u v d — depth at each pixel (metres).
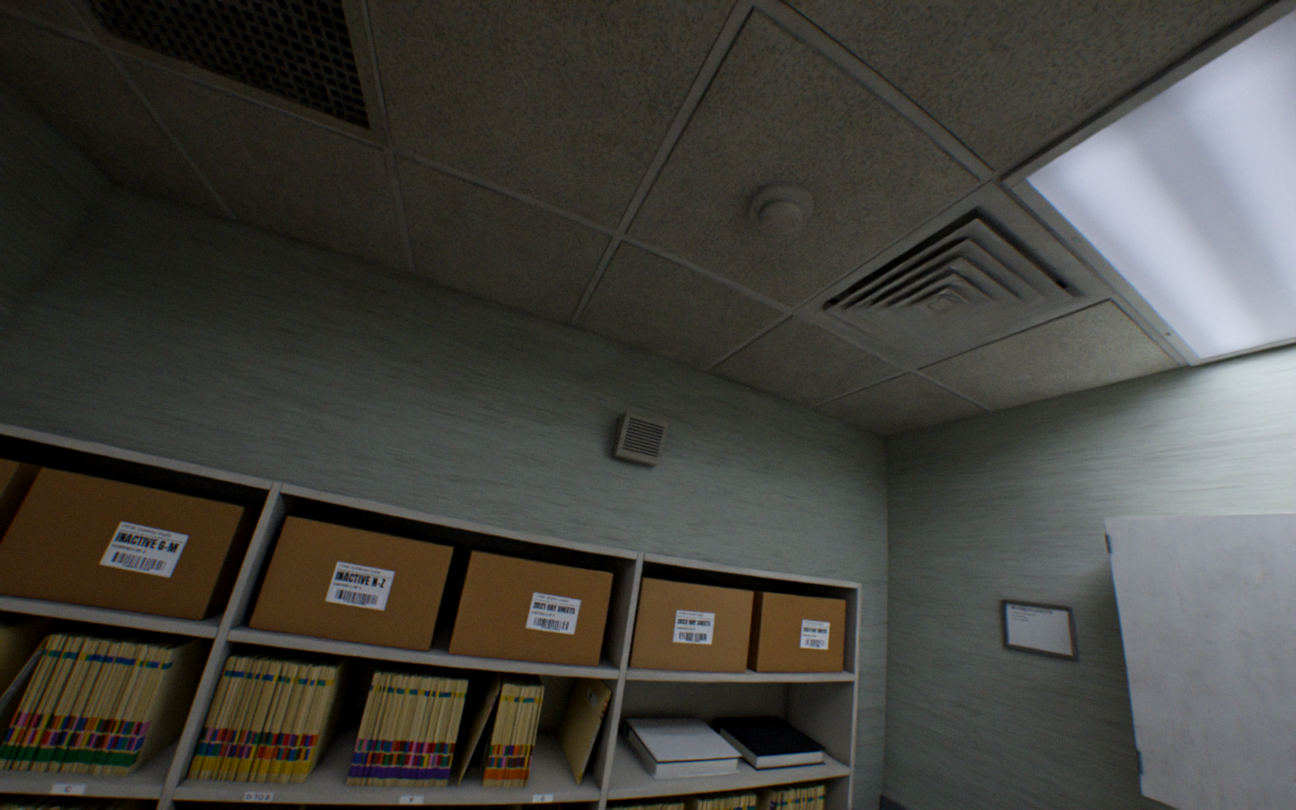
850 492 1.980
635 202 0.970
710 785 1.052
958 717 1.477
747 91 0.675
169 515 0.770
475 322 1.456
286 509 0.897
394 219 1.125
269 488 0.838
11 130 0.818
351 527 0.926
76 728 0.641
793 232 0.953
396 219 1.125
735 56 0.624
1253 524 0.778
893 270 1.020
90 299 1.011
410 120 0.814
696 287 1.245
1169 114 0.553
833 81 0.632
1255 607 0.747
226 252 1.180
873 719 1.720
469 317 1.451
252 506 0.900
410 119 0.812
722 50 0.623
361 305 1.313
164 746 0.746
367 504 0.910
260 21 0.718
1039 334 1.136
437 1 0.597
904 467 2.029
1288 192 0.607
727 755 1.136
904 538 1.925
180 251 1.128
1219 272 0.792
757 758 1.178
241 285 1.179
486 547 1.289
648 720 1.306
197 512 0.793
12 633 0.652
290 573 0.835
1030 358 1.258
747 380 1.801
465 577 1.032
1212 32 0.458
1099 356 1.172
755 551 1.683
